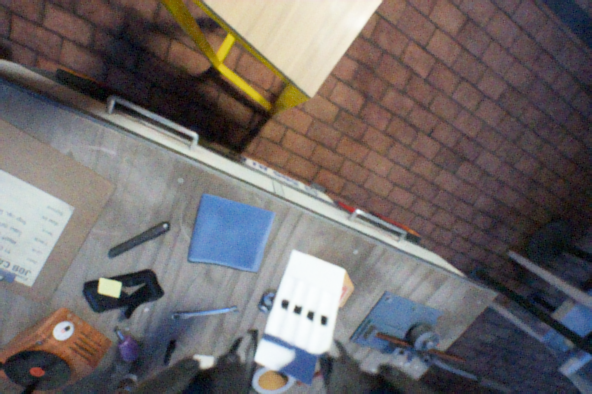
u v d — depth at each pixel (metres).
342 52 0.309
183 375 0.089
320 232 0.449
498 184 1.511
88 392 0.536
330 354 0.109
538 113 1.364
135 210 0.393
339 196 1.417
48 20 0.972
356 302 0.527
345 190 1.406
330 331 0.119
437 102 1.275
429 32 1.147
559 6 1.169
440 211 1.536
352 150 1.320
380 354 0.603
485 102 1.305
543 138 1.428
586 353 1.257
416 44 1.161
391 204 1.476
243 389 0.073
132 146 0.357
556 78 1.302
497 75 1.260
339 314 0.534
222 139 1.220
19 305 0.434
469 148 1.395
